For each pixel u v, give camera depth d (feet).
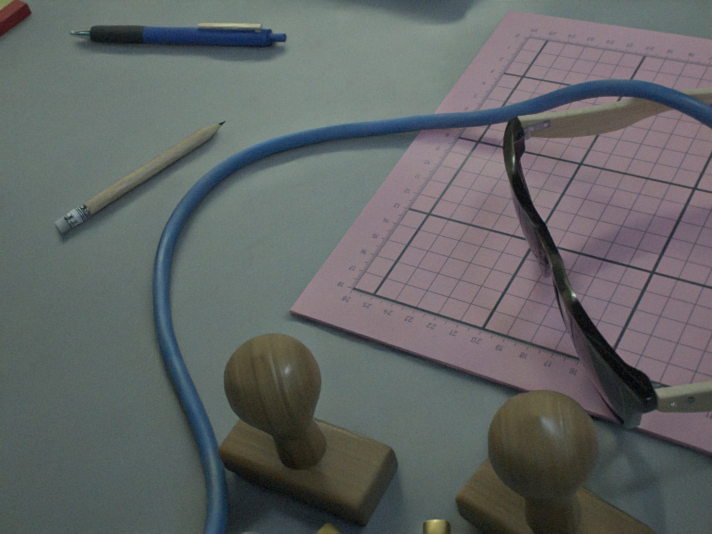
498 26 1.827
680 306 1.337
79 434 1.419
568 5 1.842
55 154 1.868
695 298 1.340
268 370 1.120
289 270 1.545
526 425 1.002
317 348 1.432
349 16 1.966
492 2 1.898
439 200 1.563
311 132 1.716
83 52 2.082
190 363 1.463
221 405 1.400
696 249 1.394
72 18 2.182
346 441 1.252
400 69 1.821
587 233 1.455
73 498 1.349
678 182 1.484
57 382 1.492
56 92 2.005
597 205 1.487
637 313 1.344
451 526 1.207
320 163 1.695
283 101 1.830
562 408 1.011
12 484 1.385
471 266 1.460
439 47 1.840
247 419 1.135
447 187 1.579
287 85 1.860
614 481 1.202
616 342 1.320
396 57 1.847
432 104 1.737
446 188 1.578
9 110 1.997
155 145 1.823
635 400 1.101
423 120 1.661
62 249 1.687
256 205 1.659
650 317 1.335
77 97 1.977
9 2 2.232
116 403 1.442
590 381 1.289
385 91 1.787
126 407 1.433
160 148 1.814
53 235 1.716
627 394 1.108
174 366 1.432
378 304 1.449
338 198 1.629
